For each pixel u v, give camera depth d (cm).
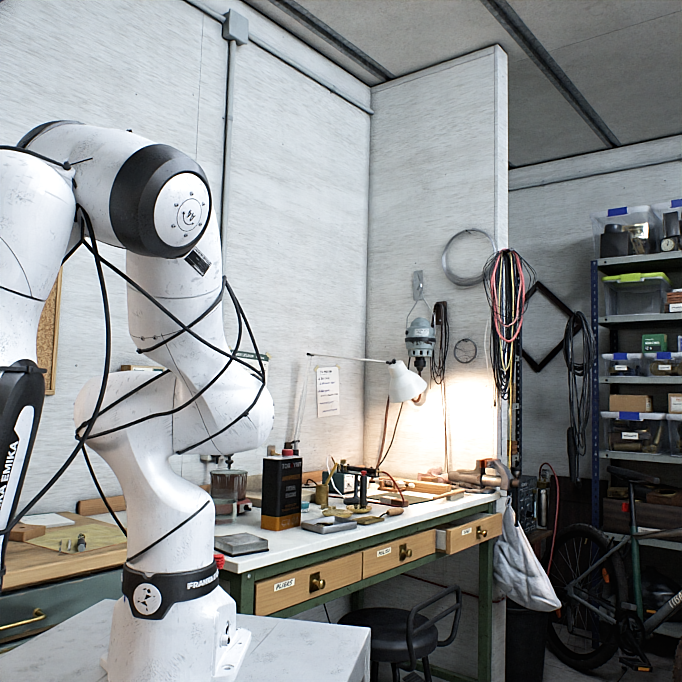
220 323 75.5
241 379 79.4
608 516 315.5
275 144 246.8
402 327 278.2
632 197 356.2
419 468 267.1
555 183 385.3
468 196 262.8
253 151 237.1
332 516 177.1
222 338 76.7
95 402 76.3
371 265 291.7
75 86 180.7
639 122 331.2
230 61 226.8
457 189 266.4
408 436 271.8
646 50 261.8
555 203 384.3
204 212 58.3
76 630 91.8
